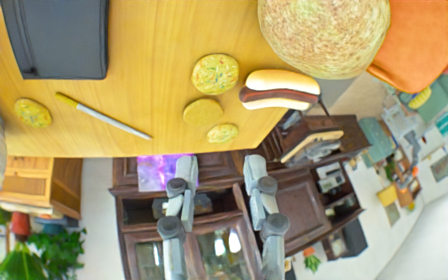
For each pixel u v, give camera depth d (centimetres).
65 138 29.1
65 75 17.7
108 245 119.0
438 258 81.3
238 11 19.6
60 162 103.9
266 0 13.4
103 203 139.6
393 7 41.7
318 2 10.6
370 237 184.6
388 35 46.2
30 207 71.3
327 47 11.7
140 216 143.0
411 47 41.0
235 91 31.0
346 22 10.1
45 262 70.2
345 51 11.2
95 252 110.7
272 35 14.5
